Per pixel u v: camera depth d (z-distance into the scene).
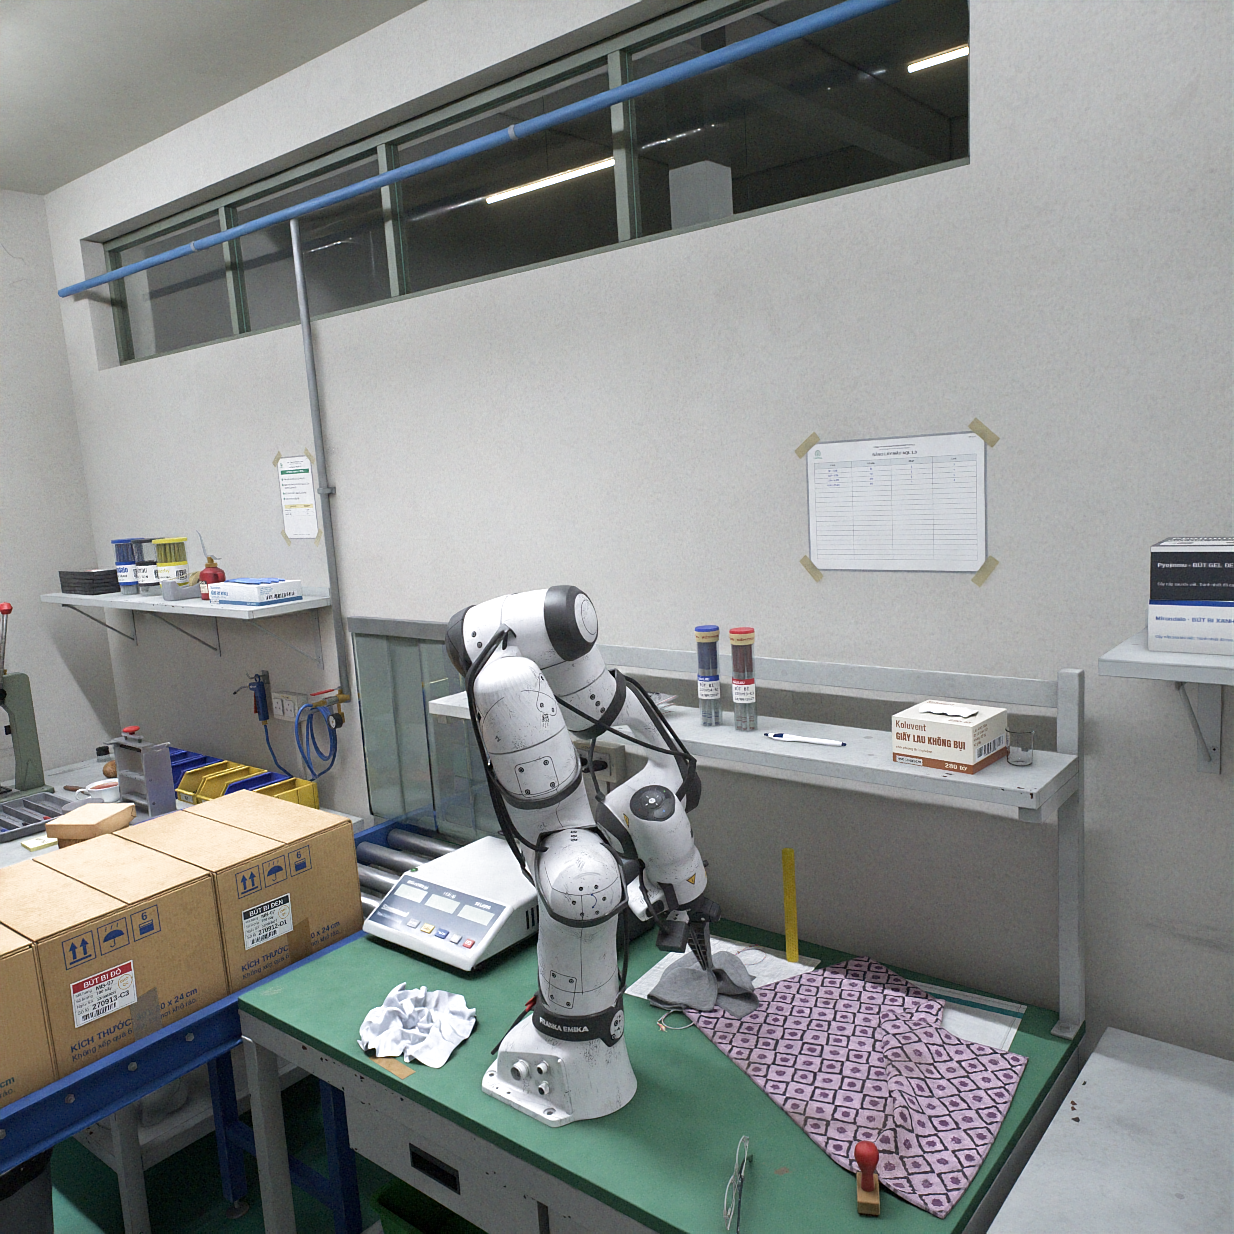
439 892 1.959
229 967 1.876
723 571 1.883
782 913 1.919
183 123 2.751
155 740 3.439
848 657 1.748
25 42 2.220
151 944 1.765
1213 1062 1.437
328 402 2.555
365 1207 2.378
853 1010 1.610
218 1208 2.411
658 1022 1.618
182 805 2.905
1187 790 1.446
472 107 2.192
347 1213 2.057
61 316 3.384
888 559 1.673
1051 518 1.503
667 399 1.903
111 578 3.170
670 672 1.999
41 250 3.330
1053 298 1.456
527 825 1.405
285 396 2.667
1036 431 1.498
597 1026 1.392
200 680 3.183
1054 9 1.402
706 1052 1.531
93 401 3.339
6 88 2.458
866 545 1.693
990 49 1.460
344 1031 1.657
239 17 2.157
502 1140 1.376
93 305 3.266
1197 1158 1.253
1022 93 1.442
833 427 1.700
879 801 1.753
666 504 1.942
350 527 2.579
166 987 1.790
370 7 2.146
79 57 2.308
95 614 3.508
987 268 1.507
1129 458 1.426
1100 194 1.400
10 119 2.656
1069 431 1.470
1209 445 1.364
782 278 1.717
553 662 1.394
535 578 2.193
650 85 1.773
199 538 3.054
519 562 2.216
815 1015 1.603
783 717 1.850
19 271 3.283
